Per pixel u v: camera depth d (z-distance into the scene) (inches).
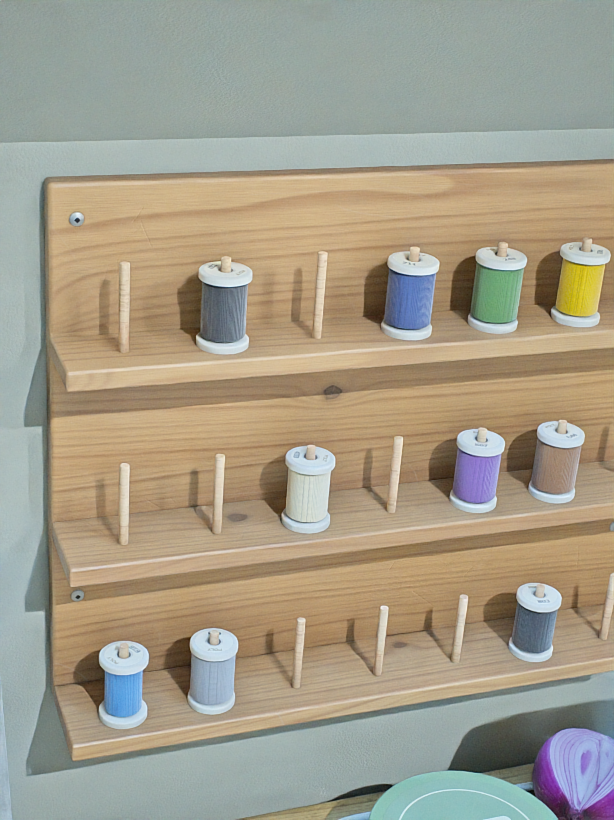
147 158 29.57
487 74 29.02
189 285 30.55
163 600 33.96
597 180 32.87
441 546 36.12
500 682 35.62
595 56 29.04
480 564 36.83
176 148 29.68
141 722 32.87
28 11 23.68
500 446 33.18
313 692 34.38
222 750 37.39
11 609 33.29
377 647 34.84
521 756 41.33
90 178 29.00
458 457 33.51
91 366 28.76
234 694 33.85
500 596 37.55
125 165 29.47
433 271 30.67
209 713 33.34
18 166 28.73
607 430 36.28
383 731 39.04
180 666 35.00
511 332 32.01
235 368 29.66
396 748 39.49
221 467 31.24
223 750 37.40
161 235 29.83
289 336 30.91
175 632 34.49
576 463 34.18
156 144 29.50
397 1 25.41
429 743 39.84
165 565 30.96
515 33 27.42
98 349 29.56
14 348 30.43
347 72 27.87
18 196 29.00
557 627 37.67
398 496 34.15
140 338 30.24
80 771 36.10
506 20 26.83
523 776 39.74
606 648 36.94
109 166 29.37
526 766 40.14
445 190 31.64
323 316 32.01
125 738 32.41
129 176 29.32
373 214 31.30
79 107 27.44
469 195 31.90
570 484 34.33
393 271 30.85
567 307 32.58
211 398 31.96
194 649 32.81
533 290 33.62
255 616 35.10
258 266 30.91
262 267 30.95
